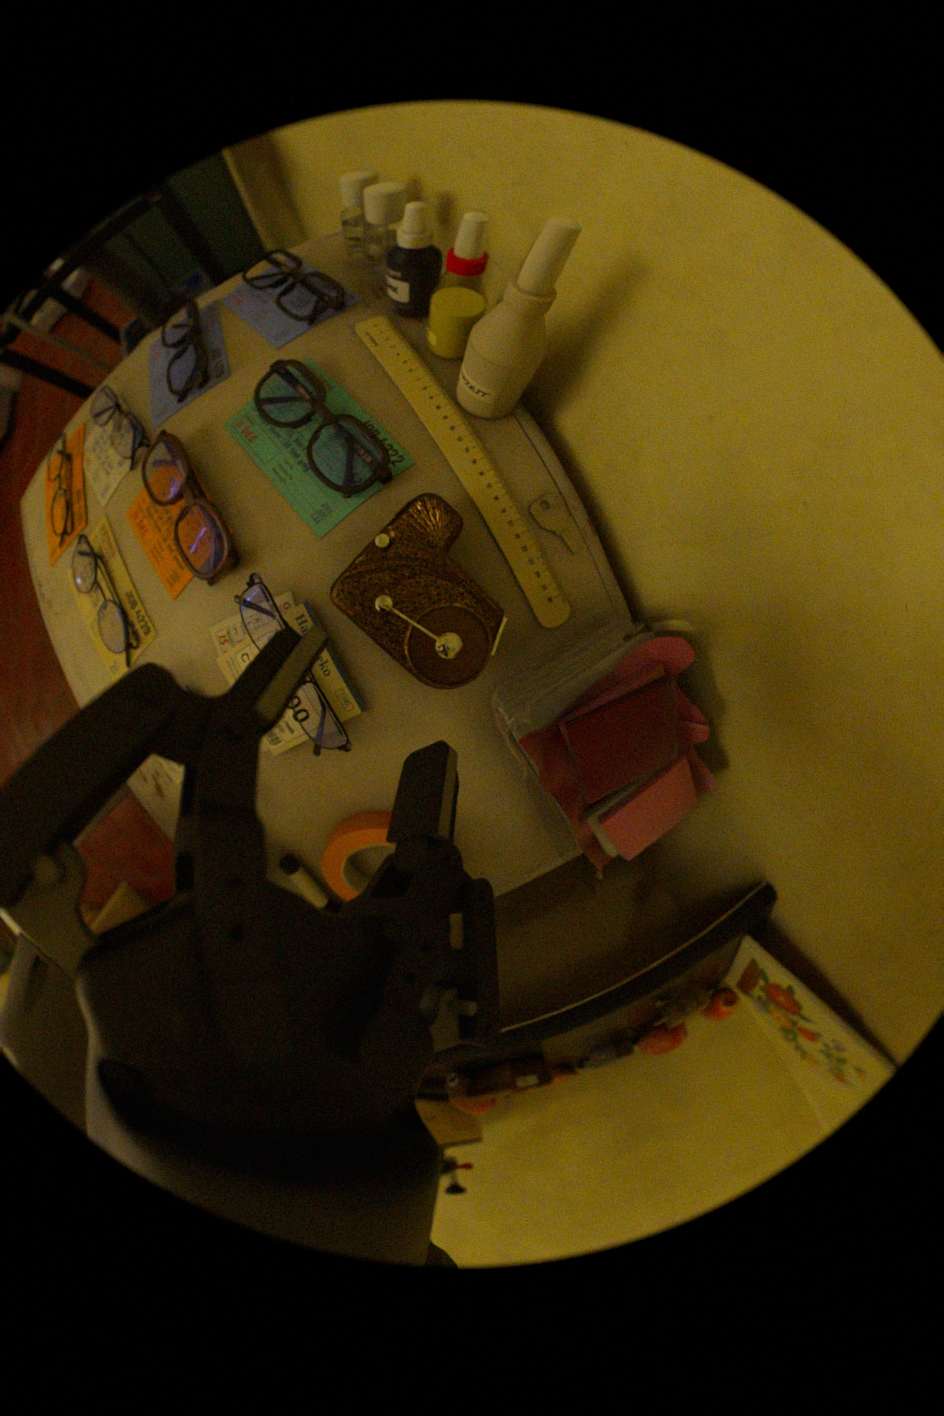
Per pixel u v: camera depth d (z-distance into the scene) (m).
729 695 0.190
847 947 0.072
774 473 0.080
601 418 0.158
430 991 0.073
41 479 0.118
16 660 0.636
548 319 0.120
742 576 0.133
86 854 0.951
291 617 0.207
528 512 0.212
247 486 0.182
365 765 0.249
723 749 0.221
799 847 0.143
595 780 0.186
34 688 0.697
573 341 0.122
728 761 0.218
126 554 0.176
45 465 0.114
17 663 0.641
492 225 0.066
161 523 0.176
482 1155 0.163
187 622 0.202
